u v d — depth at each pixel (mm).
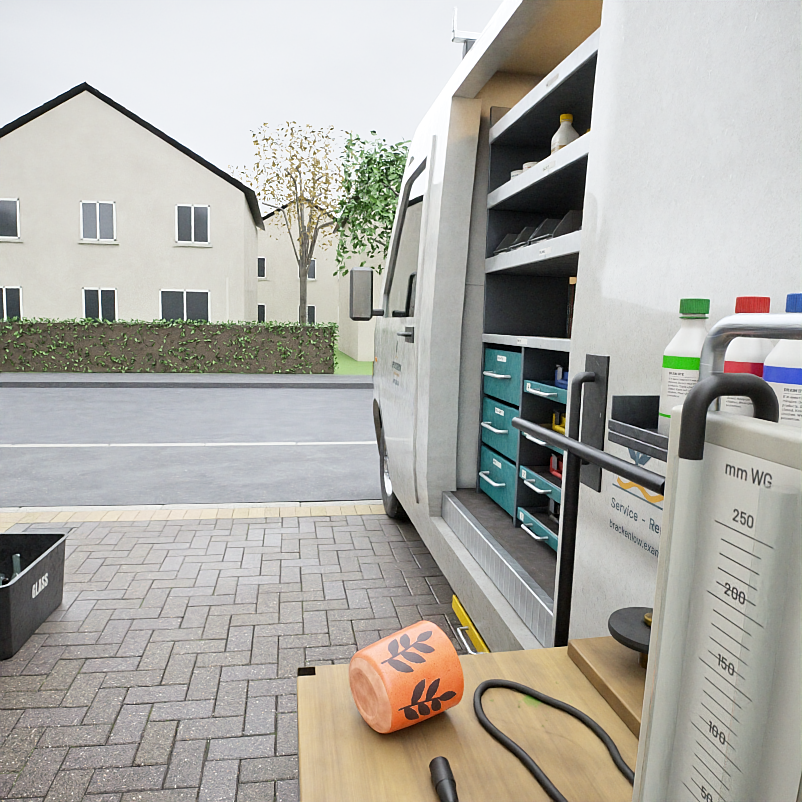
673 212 887
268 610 2635
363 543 3476
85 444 5923
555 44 2066
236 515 3911
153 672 2131
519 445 1996
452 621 2580
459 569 2051
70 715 1872
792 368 488
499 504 2199
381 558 3261
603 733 566
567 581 767
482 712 597
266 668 2189
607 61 1083
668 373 649
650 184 948
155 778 1623
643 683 628
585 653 688
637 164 987
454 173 2301
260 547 3372
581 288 1152
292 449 5949
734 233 758
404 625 2537
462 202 2320
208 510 3994
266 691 2050
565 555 764
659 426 667
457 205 2319
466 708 616
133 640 2342
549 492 1752
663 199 913
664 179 912
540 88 1788
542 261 1835
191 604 2663
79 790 1561
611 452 1033
